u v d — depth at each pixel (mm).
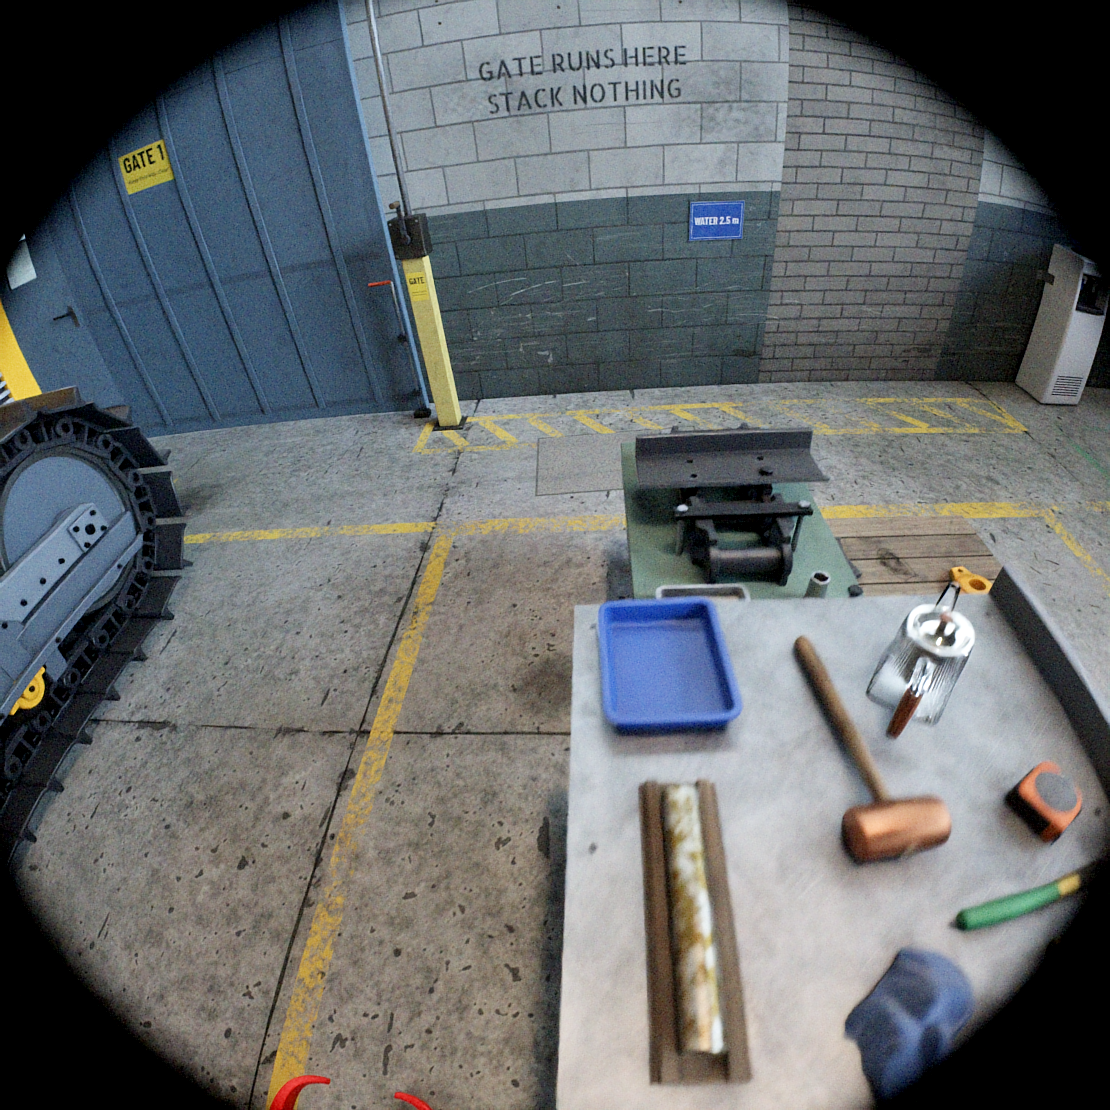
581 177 2792
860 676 737
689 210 2869
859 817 541
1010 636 755
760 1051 438
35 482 1770
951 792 597
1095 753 583
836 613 828
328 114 2490
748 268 3051
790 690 733
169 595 2261
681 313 3256
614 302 3238
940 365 3323
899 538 2040
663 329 3328
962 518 2097
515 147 2706
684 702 731
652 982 486
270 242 2930
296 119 2501
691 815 568
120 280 3057
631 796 644
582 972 508
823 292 3101
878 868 547
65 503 1896
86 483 2008
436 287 3227
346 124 2525
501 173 2796
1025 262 2815
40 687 1666
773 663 770
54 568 1759
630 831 612
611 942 527
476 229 2998
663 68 2414
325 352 3378
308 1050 1106
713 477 1465
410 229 2650
